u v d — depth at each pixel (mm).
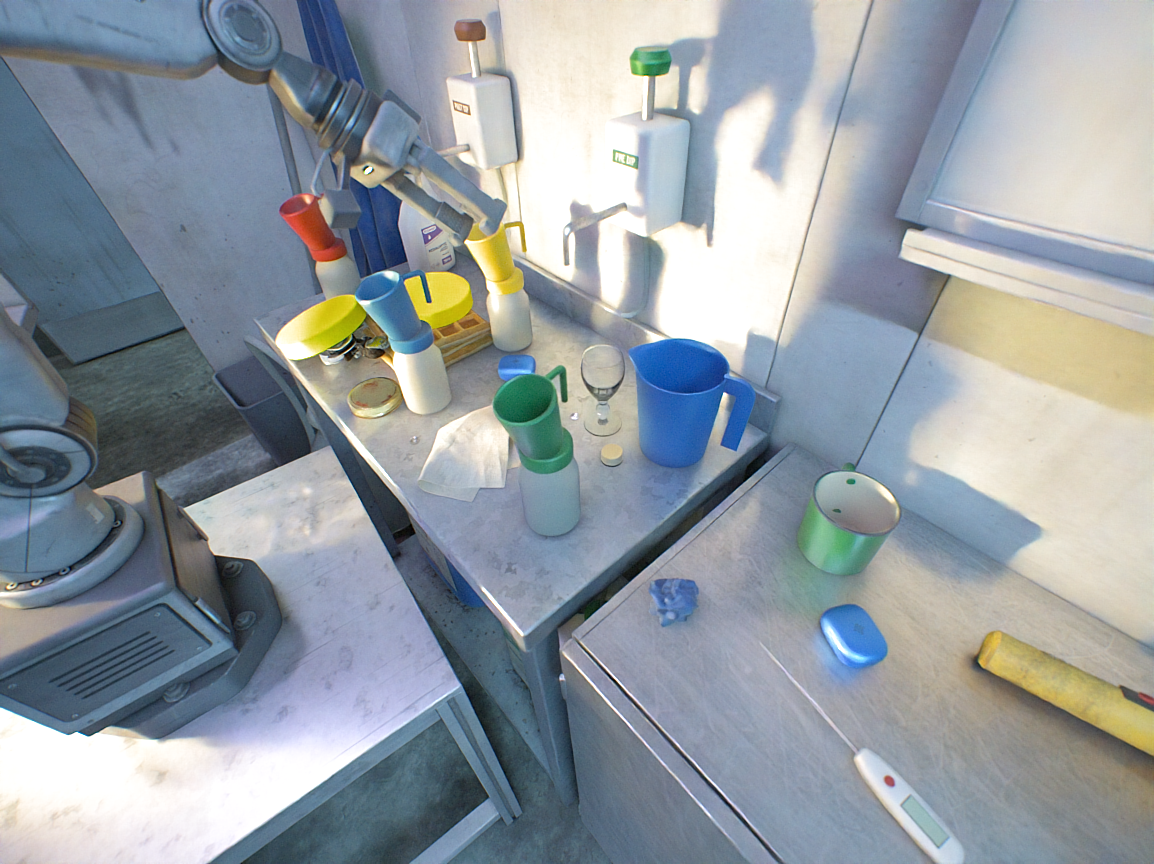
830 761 459
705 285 723
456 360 882
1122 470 474
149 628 553
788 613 557
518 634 556
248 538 838
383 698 661
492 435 730
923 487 624
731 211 637
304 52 1319
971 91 410
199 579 625
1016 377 498
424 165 471
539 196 898
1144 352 426
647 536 635
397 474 708
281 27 1349
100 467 1989
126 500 616
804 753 464
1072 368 464
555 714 788
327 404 815
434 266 1084
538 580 591
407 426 775
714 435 750
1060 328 456
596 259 868
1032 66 385
